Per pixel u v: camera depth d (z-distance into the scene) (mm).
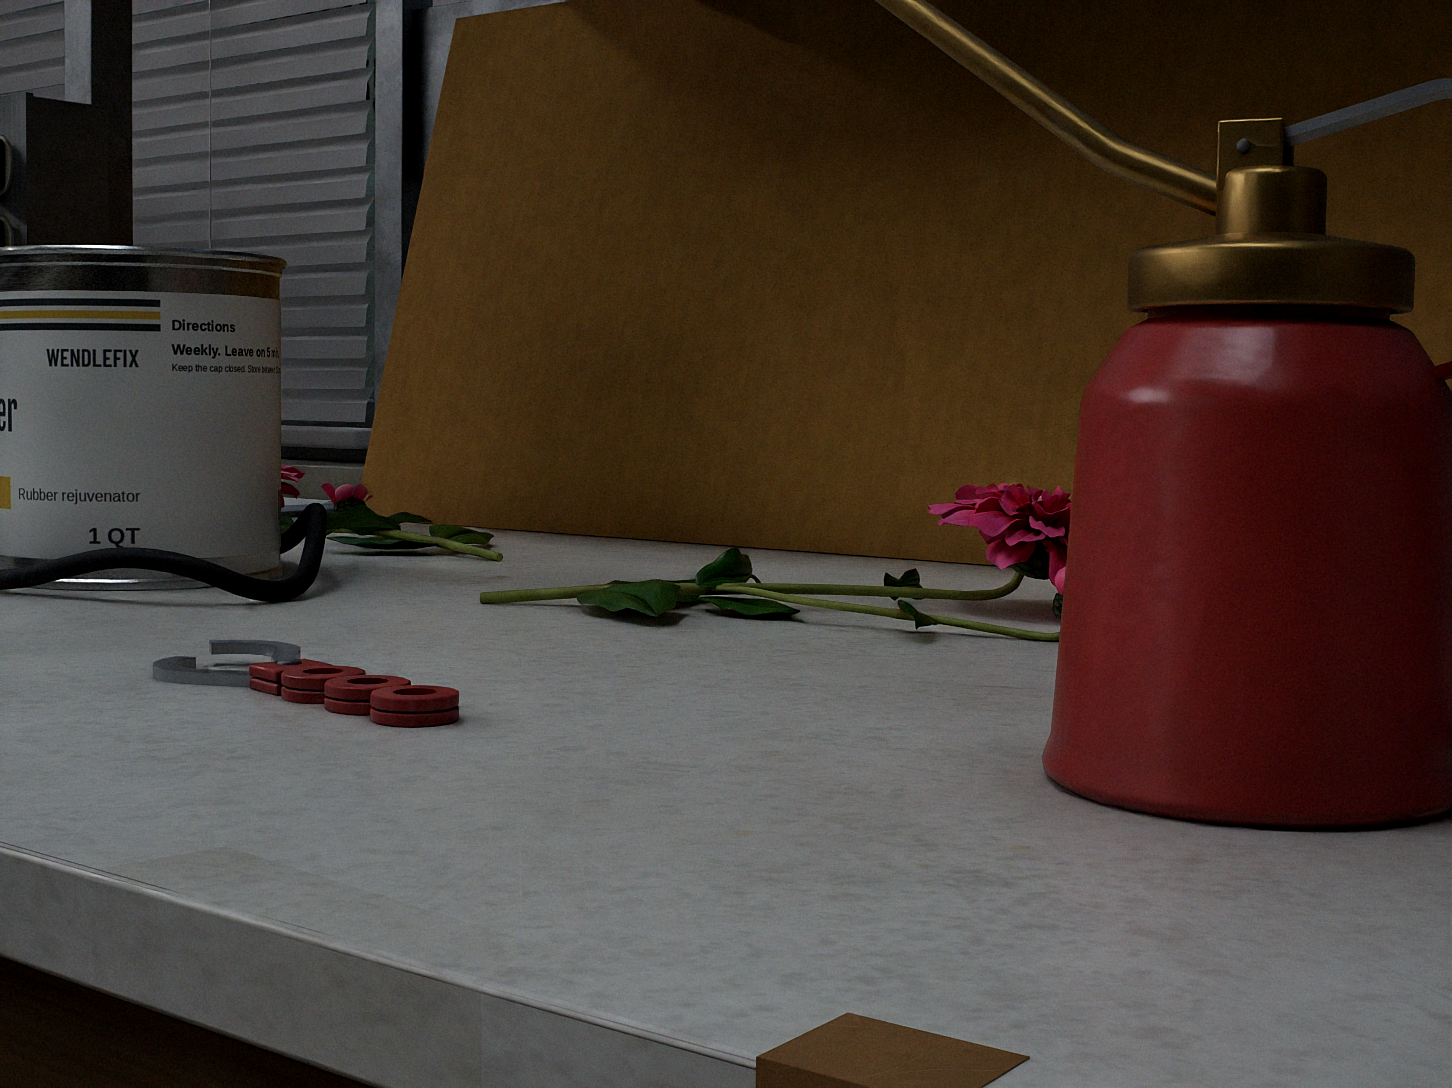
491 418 985
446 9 1078
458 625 569
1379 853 296
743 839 301
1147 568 322
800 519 856
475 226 1024
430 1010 232
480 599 626
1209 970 234
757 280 901
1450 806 321
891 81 879
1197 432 316
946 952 241
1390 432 312
